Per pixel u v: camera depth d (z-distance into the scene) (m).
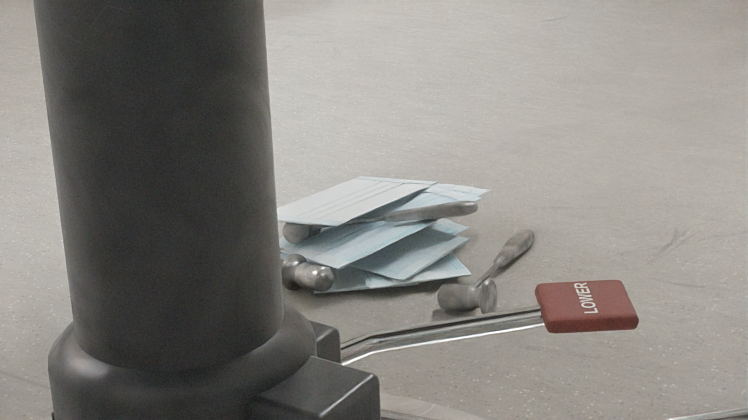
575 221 1.480
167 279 0.738
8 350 1.259
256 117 0.742
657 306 1.293
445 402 1.148
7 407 1.166
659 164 1.624
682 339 1.232
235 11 0.711
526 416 1.124
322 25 2.237
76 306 0.774
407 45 2.114
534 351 1.222
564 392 1.156
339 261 1.328
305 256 1.356
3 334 1.288
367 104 1.863
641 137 1.709
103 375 0.763
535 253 1.410
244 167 0.740
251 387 0.762
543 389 1.162
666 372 1.180
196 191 0.725
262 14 0.742
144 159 0.714
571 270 1.370
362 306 1.315
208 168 0.724
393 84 1.939
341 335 1.263
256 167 0.749
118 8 0.685
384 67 2.015
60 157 0.740
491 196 1.552
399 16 2.271
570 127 1.751
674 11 2.241
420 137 1.737
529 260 1.395
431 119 1.798
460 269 1.353
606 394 1.151
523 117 1.793
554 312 0.929
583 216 1.492
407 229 1.369
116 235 0.732
